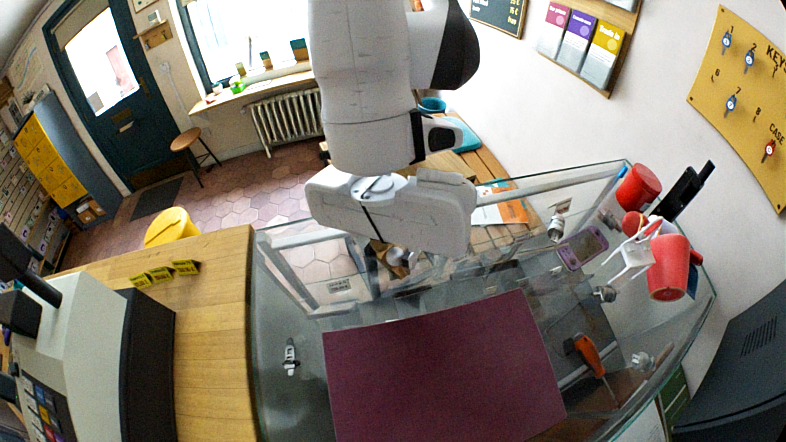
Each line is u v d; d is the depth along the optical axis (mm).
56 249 1270
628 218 336
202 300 314
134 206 1765
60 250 1273
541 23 677
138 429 123
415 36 212
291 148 2108
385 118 188
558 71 707
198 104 1527
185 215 1150
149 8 825
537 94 861
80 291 128
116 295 186
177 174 2000
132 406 134
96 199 1417
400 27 157
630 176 378
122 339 171
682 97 284
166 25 991
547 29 638
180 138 1593
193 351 263
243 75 1558
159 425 158
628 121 494
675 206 309
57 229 1248
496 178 1163
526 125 992
